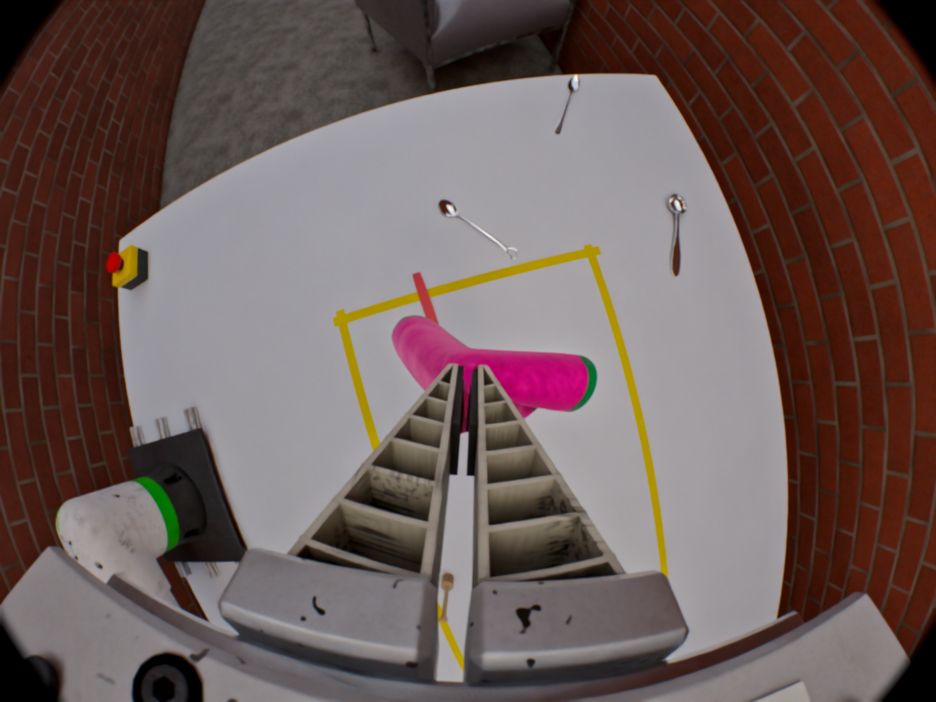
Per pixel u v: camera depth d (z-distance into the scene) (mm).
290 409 483
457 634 464
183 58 1256
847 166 336
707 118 662
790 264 587
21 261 444
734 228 503
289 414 482
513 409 81
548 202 501
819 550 543
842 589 422
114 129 823
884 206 285
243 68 1266
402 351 223
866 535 385
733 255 500
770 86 422
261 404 483
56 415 555
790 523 680
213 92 1258
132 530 286
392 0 727
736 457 482
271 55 1269
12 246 399
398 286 493
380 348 488
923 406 264
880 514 353
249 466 477
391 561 53
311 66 1260
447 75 1254
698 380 488
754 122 521
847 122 288
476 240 497
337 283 493
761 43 372
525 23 887
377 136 506
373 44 1213
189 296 491
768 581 467
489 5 793
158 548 328
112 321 883
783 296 639
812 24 228
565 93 514
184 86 1266
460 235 497
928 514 215
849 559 425
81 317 723
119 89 786
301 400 483
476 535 51
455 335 490
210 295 491
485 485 56
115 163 872
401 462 68
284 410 482
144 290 491
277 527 472
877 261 340
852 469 460
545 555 52
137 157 1017
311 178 502
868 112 231
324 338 488
